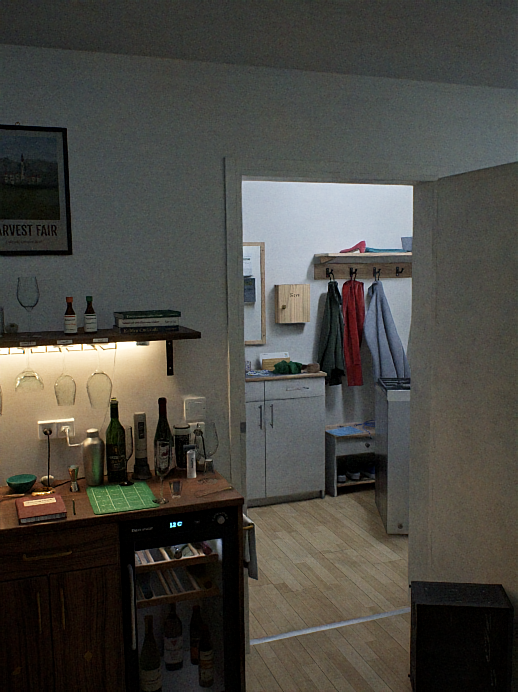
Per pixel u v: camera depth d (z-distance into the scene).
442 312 3.015
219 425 2.864
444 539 3.095
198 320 2.784
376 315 5.211
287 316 5.021
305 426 4.866
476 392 2.822
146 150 2.640
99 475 2.574
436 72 2.874
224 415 2.866
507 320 2.622
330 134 2.887
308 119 2.847
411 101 2.998
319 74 2.842
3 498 2.442
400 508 4.274
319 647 3.055
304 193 5.054
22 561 2.187
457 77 2.956
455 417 2.967
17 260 2.528
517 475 2.616
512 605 2.540
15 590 2.190
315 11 2.164
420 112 3.018
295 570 3.830
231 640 2.497
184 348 2.777
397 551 4.064
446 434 3.037
